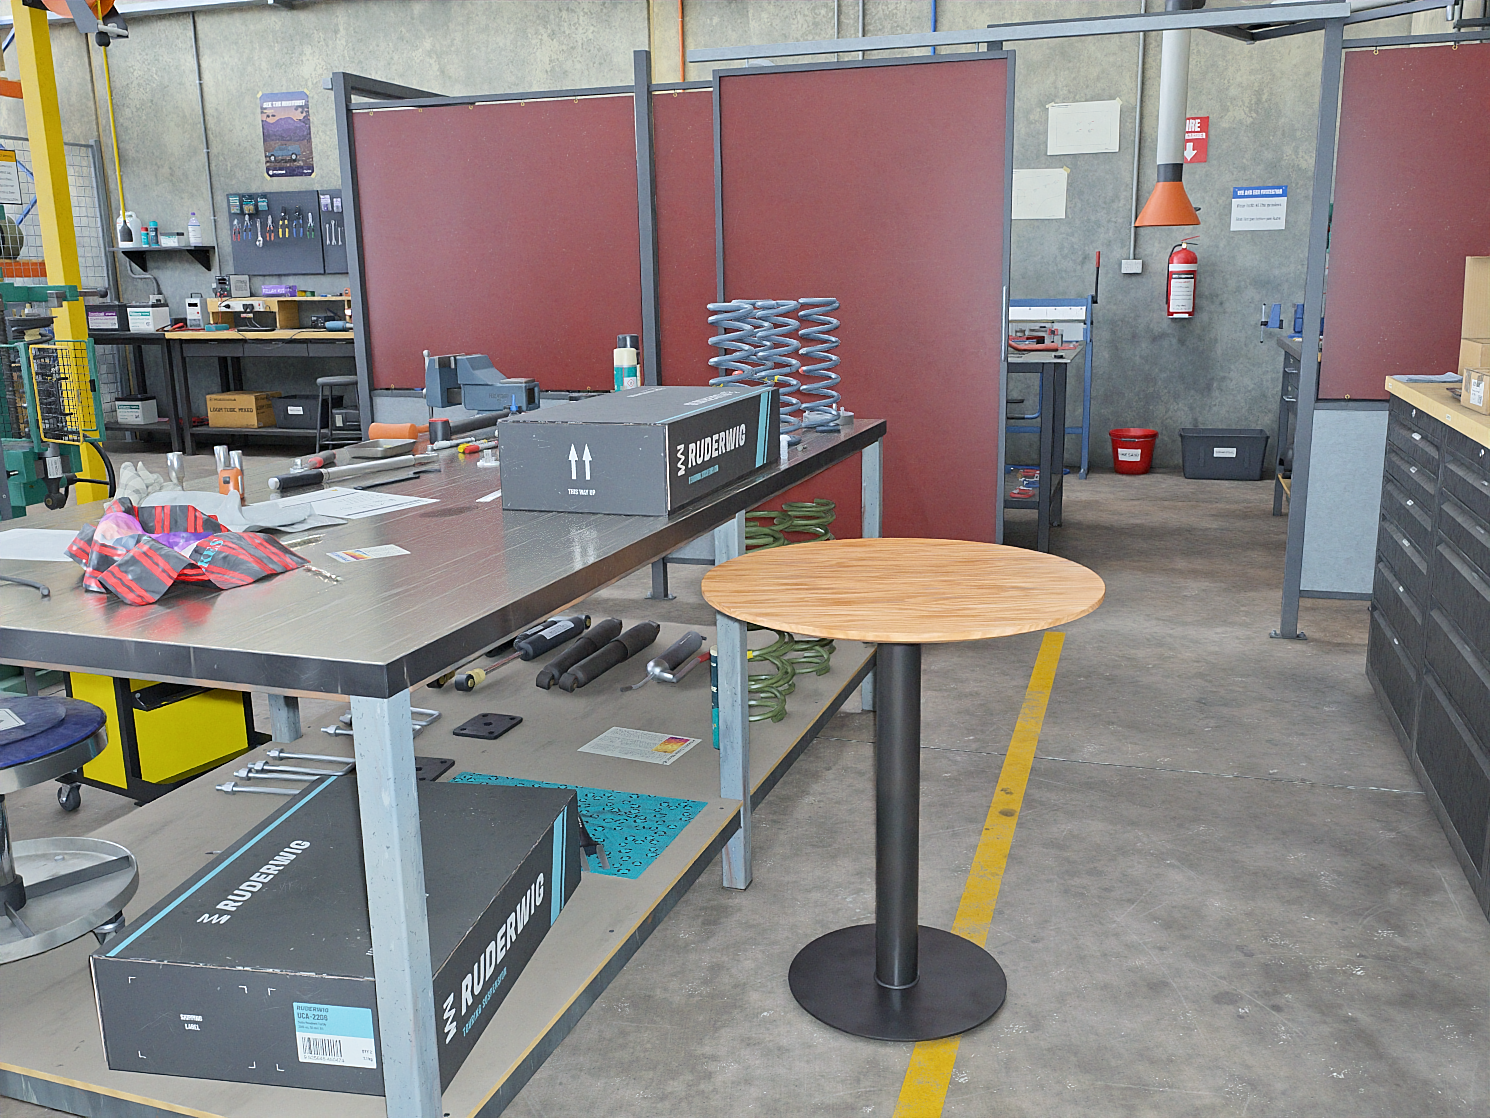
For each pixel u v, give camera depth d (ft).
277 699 9.885
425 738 9.978
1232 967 7.815
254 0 30.017
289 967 5.601
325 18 30.153
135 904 7.411
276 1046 5.670
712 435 8.020
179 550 6.293
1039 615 6.361
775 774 9.436
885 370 15.162
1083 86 25.589
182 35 31.377
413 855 5.005
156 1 31.391
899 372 15.118
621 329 16.222
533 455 7.587
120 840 8.260
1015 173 26.315
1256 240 25.250
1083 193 26.014
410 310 17.053
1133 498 23.352
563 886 7.262
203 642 5.027
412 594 5.722
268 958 5.679
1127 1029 7.203
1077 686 13.048
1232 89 24.812
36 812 10.415
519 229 16.346
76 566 6.405
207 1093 5.680
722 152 15.188
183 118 31.863
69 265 14.581
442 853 6.677
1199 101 25.027
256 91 31.100
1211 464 25.117
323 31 30.239
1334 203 13.539
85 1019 6.266
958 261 14.647
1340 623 15.127
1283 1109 6.501
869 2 26.459
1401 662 11.477
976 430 14.994
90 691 9.924
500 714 10.392
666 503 7.392
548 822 7.030
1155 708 12.365
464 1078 5.753
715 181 15.250
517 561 6.338
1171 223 18.589
